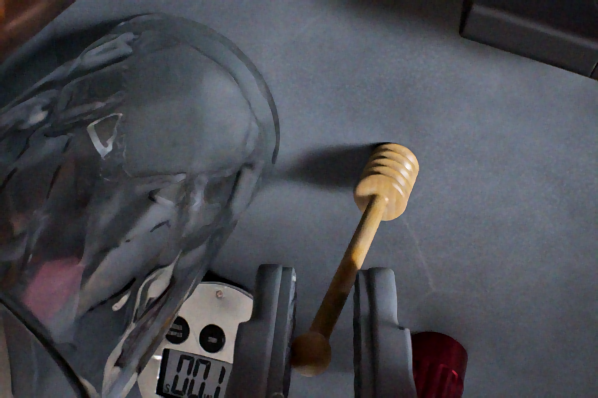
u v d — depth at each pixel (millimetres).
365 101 262
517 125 246
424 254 295
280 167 295
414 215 285
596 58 183
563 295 281
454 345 314
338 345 347
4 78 271
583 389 307
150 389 334
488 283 292
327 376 365
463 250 286
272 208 310
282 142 287
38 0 135
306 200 300
